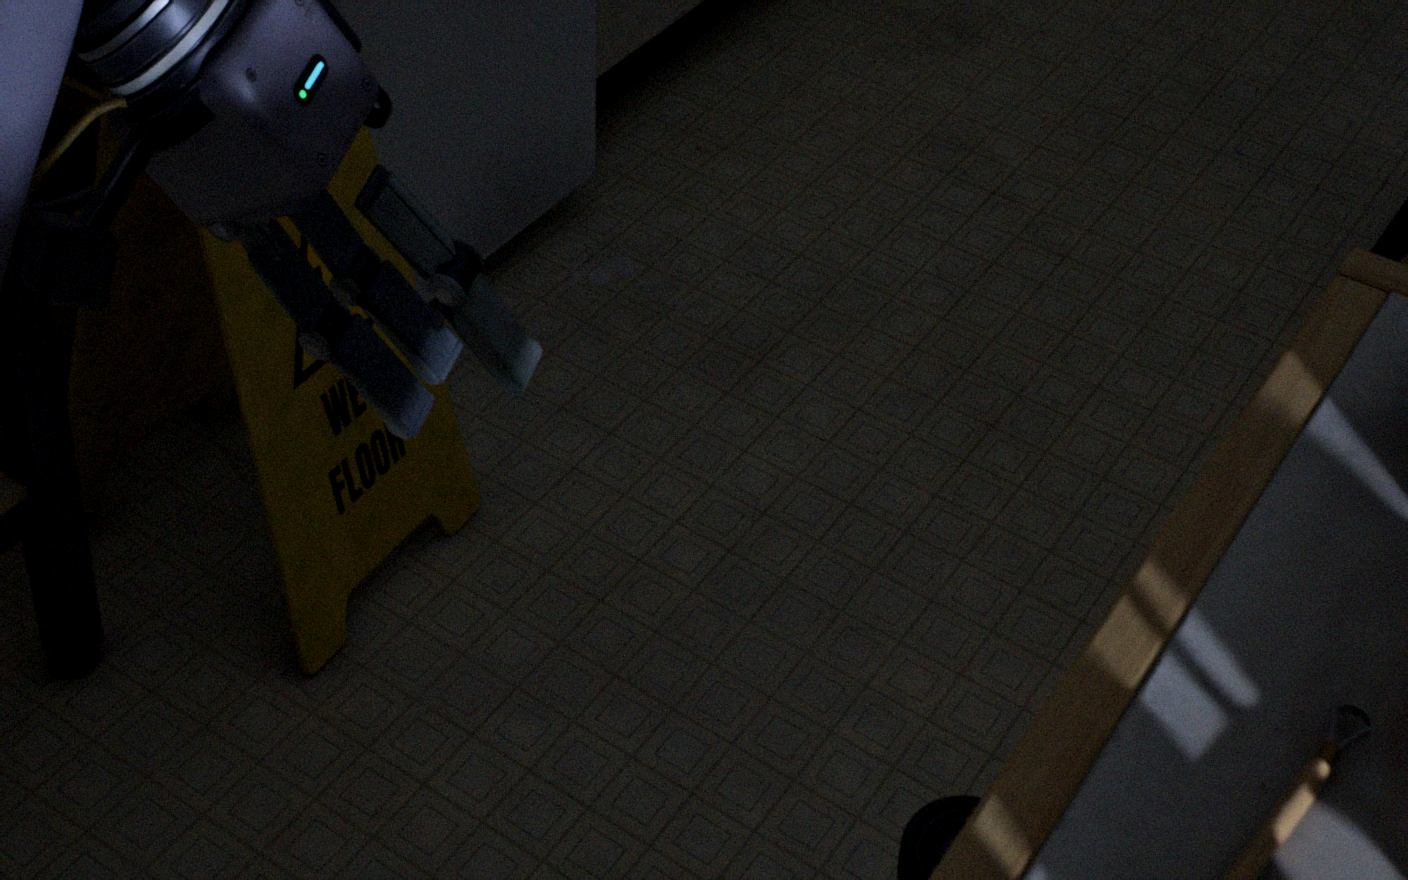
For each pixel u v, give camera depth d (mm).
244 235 750
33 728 1905
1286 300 2561
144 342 2052
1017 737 1958
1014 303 2527
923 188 2726
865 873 1820
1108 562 2162
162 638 2002
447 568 2100
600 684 1983
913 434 2314
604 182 2696
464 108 2317
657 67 2939
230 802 1847
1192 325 2509
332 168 697
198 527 2129
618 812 1859
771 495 2217
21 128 617
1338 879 738
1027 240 2640
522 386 761
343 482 1977
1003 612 2093
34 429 1791
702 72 2941
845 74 2958
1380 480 916
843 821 1865
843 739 1943
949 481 2252
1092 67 3009
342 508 1979
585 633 2036
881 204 2690
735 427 2306
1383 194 2767
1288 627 839
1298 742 789
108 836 1812
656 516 2180
